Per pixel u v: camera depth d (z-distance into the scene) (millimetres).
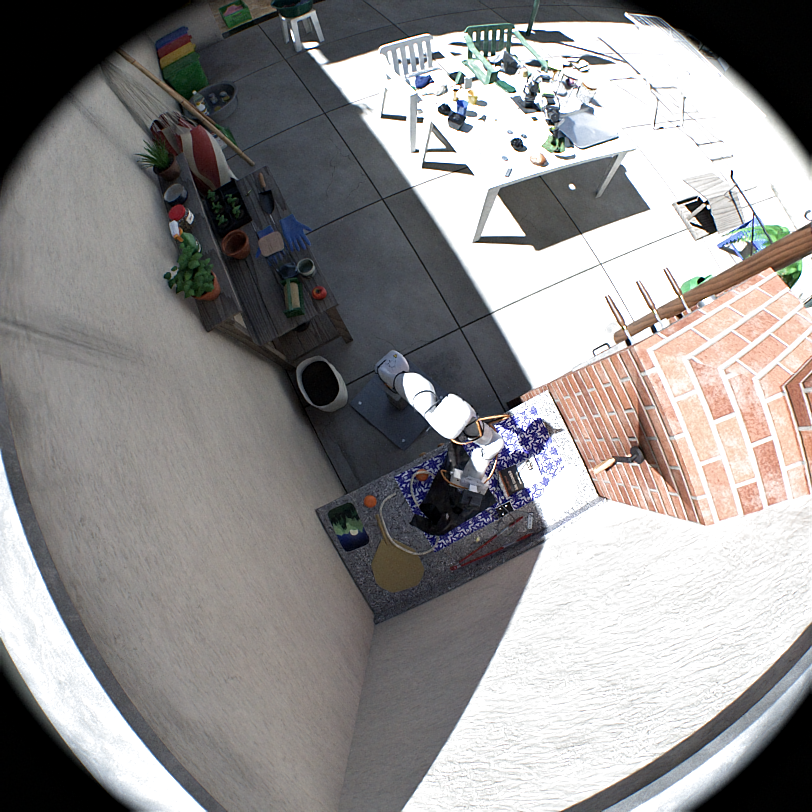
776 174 2623
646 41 2920
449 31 2874
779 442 800
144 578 577
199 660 587
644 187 2790
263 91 2825
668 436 1064
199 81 2584
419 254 2744
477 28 2072
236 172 2778
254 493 1259
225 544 921
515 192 2772
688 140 2831
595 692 680
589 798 414
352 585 1730
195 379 1207
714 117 2864
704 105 2870
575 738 578
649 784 364
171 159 1414
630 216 2773
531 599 1263
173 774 337
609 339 2713
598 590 1083
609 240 2760
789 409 753
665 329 1043
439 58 2847
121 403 746
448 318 2724
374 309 2725
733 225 1273
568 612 1061
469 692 912
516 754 611
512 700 798
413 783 633
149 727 365
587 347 2720
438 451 1806
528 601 1260
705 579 802
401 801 584
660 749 434
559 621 1041
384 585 1773
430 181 2773
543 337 2721
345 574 1725
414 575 1776
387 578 1774
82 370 639
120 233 988
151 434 823
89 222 802
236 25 2893
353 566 1782
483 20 2891
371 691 1121
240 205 1841
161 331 1086
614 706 607
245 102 2819
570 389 1616
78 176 767
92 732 333
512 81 2087
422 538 1789
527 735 654
